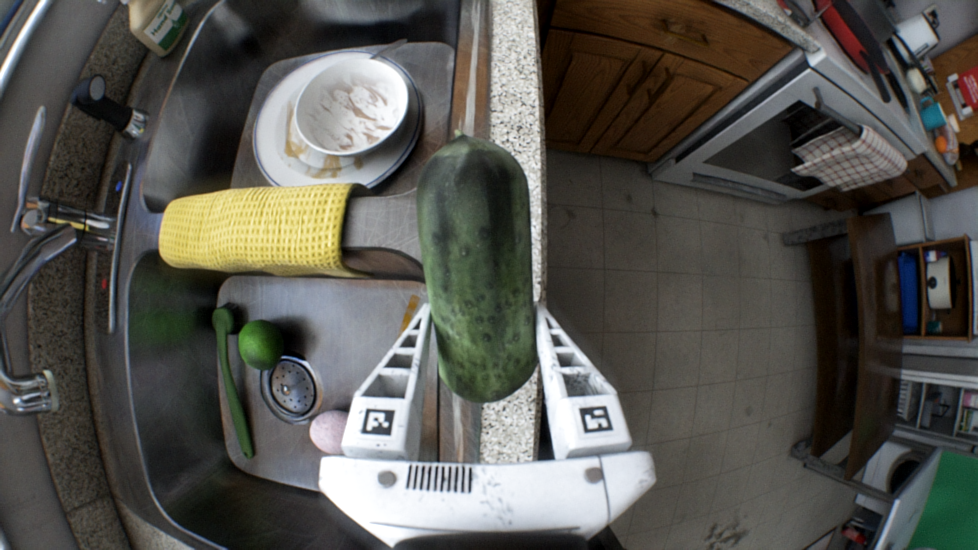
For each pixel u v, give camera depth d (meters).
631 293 1.187
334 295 0.435
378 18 0.398
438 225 0.142
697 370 1.176
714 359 1.181
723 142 0.770
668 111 0.754
